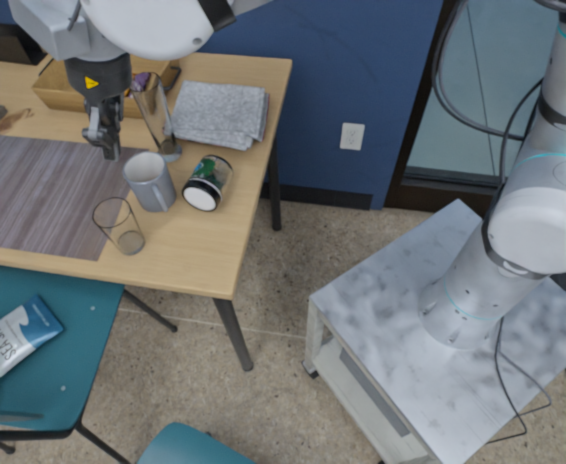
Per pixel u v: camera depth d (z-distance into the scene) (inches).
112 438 50.03
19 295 41.14
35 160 35.65
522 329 31.65
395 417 39.67
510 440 48.79
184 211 32.28
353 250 63.73
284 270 62.15
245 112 35.49
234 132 34.43
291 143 58.03
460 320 28.54
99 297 40.60
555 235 18.00
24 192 33.70
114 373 54.36
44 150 36.28
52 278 42.37
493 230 20.00
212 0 10.71
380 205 66.61
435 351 30.93
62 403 35.13
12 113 39.26
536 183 18.72
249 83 40.59
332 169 61.23
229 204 32.54
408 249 35.79
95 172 34.67
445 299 28.76
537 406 50.77
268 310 58.75
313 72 47.58
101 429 50.60
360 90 48.63
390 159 57.48
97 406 52.11
